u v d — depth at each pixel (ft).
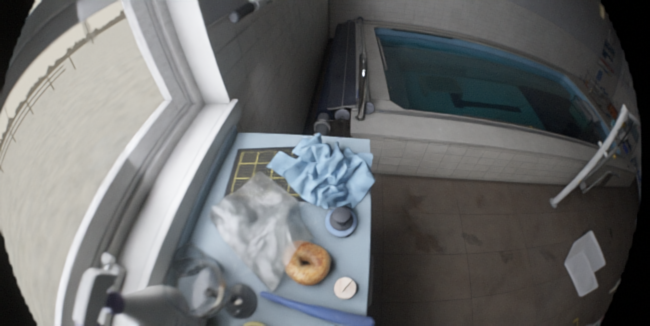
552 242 3.500
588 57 6.042
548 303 2.587
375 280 3.778
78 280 0.726
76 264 0.745
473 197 4.711
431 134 4.255
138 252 1.138
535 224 3.939
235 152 2.033
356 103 5.010
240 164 1.920
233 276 1.303
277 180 1.788
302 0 4.538
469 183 4.982
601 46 4.530
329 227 1.466
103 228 1.031
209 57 1.729
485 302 3.120
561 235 3.528
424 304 3.357
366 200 1.636
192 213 1.517
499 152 4.135
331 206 1.622
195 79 1.930
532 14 6.559
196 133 1.873
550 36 6.879
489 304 3.071
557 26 6.169
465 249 3.928
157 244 1.184
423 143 4.371
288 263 1.259
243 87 2.400
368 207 1.597
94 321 0.384
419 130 4.344
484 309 3.034
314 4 6.030
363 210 1.584
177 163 1.645
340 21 9.918
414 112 4.665
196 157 1.672
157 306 0.723
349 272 1.302
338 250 1.404
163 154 1.626
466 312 3.090
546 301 2.642
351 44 7.308
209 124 1.941
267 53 2.972
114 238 1.089
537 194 4.473
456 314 3.111
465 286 3.429
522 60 8.204
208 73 1.867
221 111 2.060
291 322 1.113
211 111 2.078
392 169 5.179
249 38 2.350
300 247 1.327
